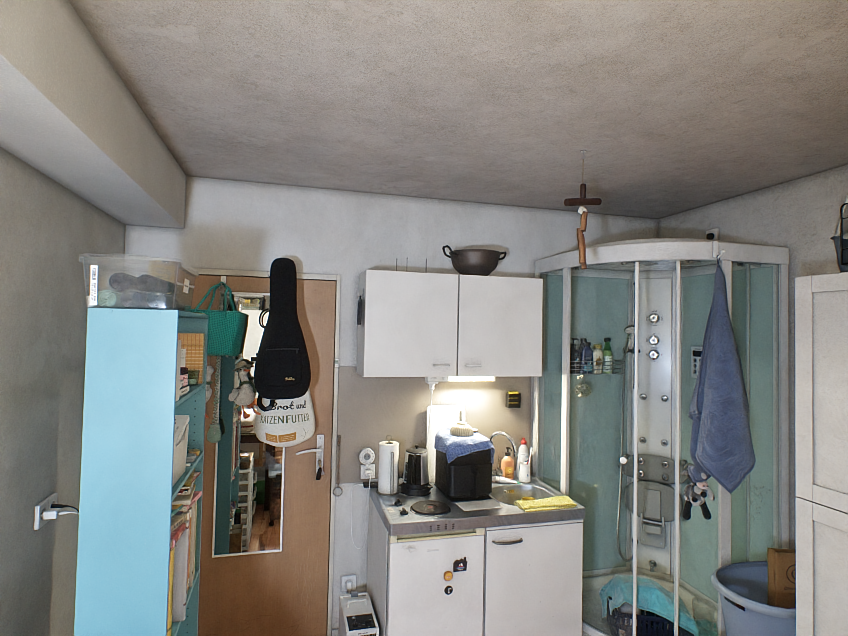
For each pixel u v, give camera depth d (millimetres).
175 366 1476
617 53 1376
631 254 2420
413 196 2906
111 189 1854
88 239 2062
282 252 2719
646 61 1414
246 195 2678
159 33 1328
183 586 1668
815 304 1818
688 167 2301
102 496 1419
